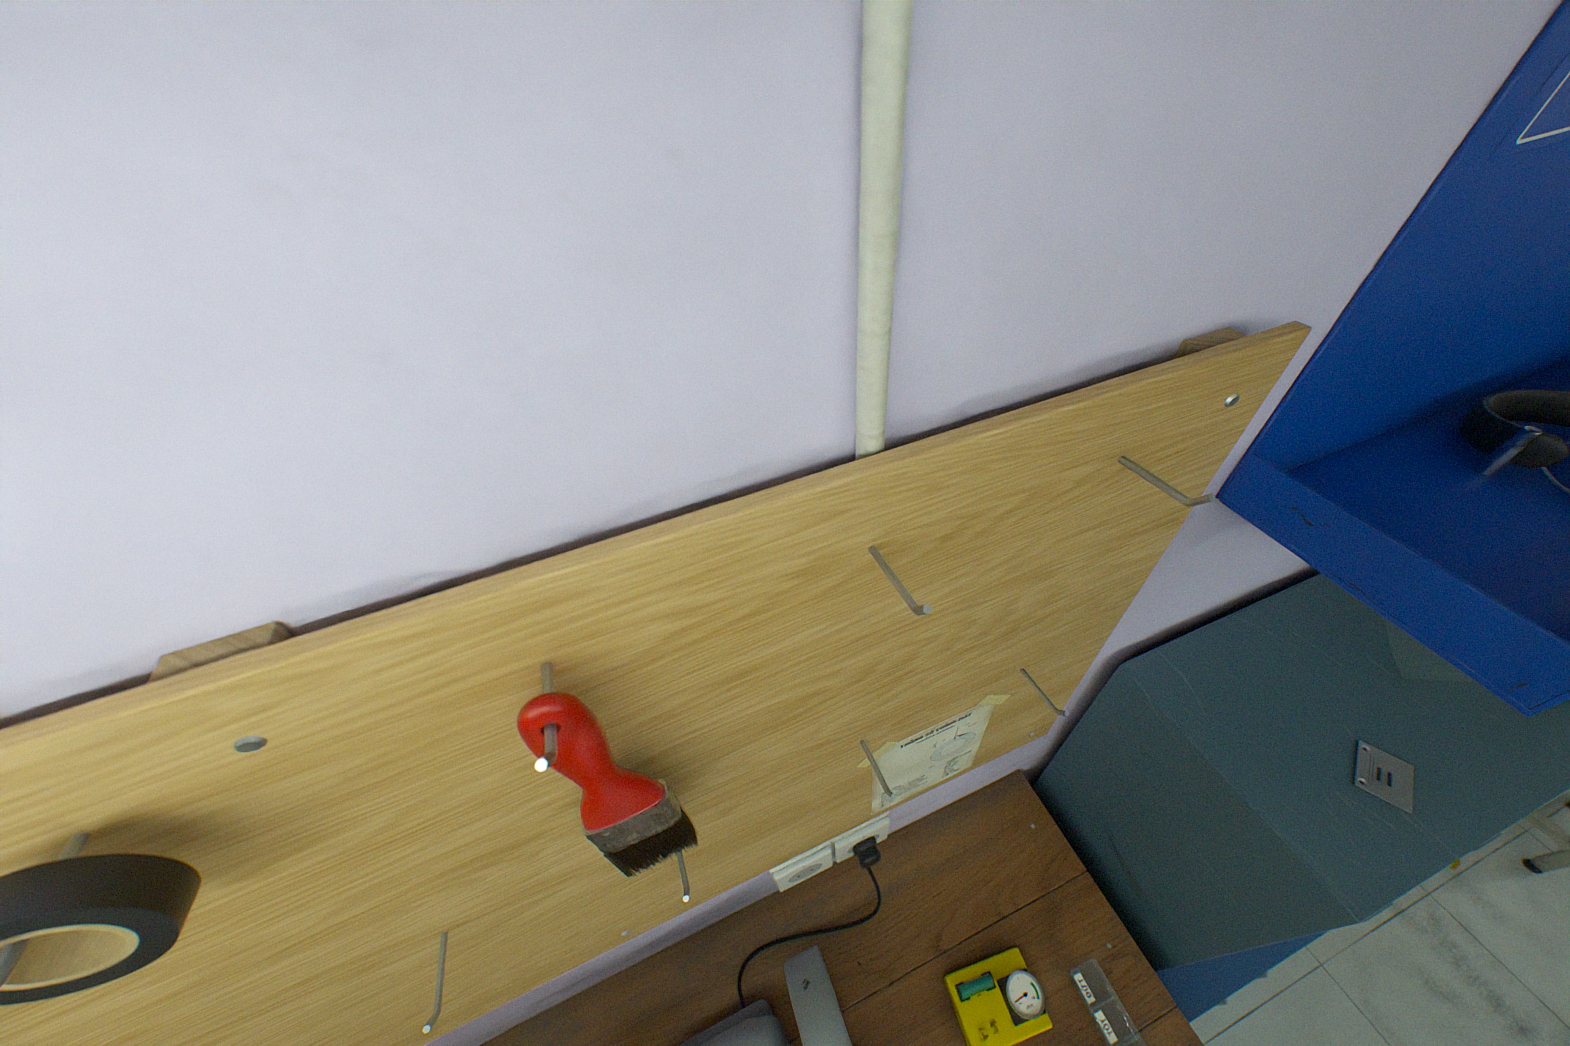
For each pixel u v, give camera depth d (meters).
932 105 0.205
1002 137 0.223
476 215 0.175
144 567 0.207
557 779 0.349
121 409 0.174
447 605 0.228
